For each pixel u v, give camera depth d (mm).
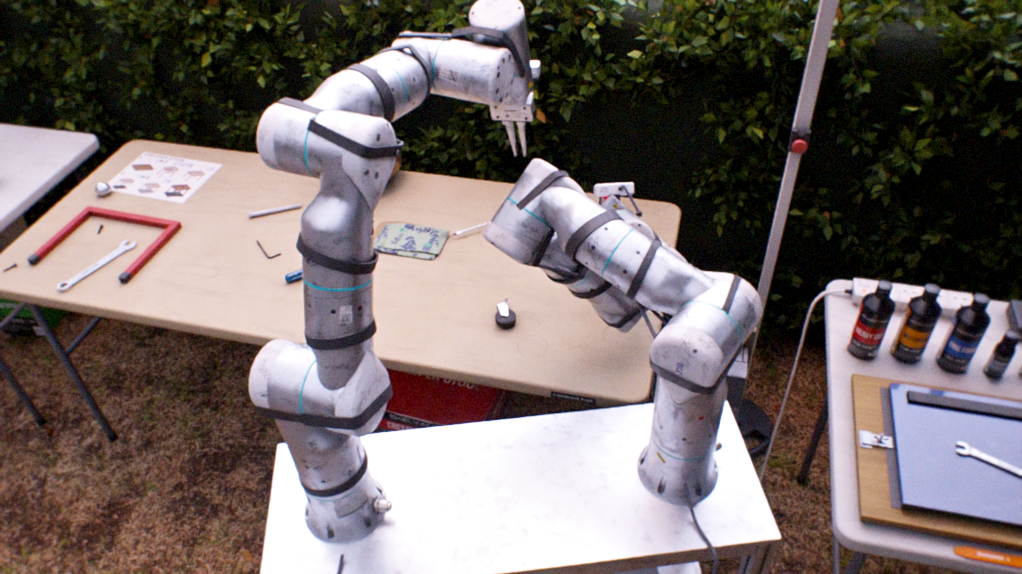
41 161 2506
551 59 2293
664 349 1272
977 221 2280
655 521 1479
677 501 1501
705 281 1338
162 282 2036
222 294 1993
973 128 2043
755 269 2601
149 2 2524
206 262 2091
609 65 2206
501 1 1400
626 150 2430
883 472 1503
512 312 1869
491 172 2459
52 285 2044
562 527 1477
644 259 1344
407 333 1865
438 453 1613
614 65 2187
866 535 1432
